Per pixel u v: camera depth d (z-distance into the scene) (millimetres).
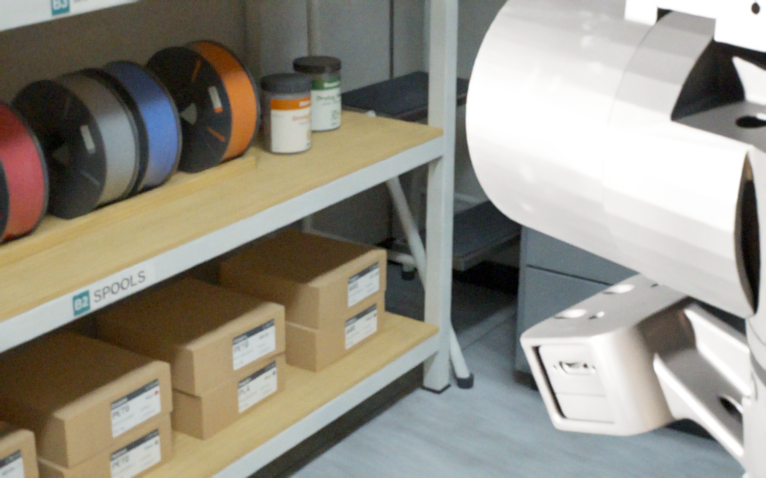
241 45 2545
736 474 2213
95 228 1817
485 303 2924
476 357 2659
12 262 1701
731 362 290
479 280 3011
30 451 1735
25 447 1725
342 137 2271
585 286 2332
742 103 234
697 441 2324
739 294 232
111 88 1827
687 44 236
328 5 2755
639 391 295
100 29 2224
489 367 2615
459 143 2953
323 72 2260
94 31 2213
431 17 2280
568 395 322
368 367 2291
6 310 1554
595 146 248
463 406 2457
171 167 1922
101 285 1678
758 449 252
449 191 2386
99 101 1801
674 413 295
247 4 2506
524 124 263
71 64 2184
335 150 2195
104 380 1885
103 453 1852
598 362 298
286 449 2108
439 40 2284
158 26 2341
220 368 2045
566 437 2342
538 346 327
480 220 2686
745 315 240
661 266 248
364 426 2382
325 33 2766
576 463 2254
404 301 2934
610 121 244
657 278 256
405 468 2240
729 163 222
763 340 235
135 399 1887
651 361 295
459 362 2520
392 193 2507
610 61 248
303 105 2150
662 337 297
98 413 1827
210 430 2047
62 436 1785
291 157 2156
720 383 291
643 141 237
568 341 306
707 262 233
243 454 2015
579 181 254
